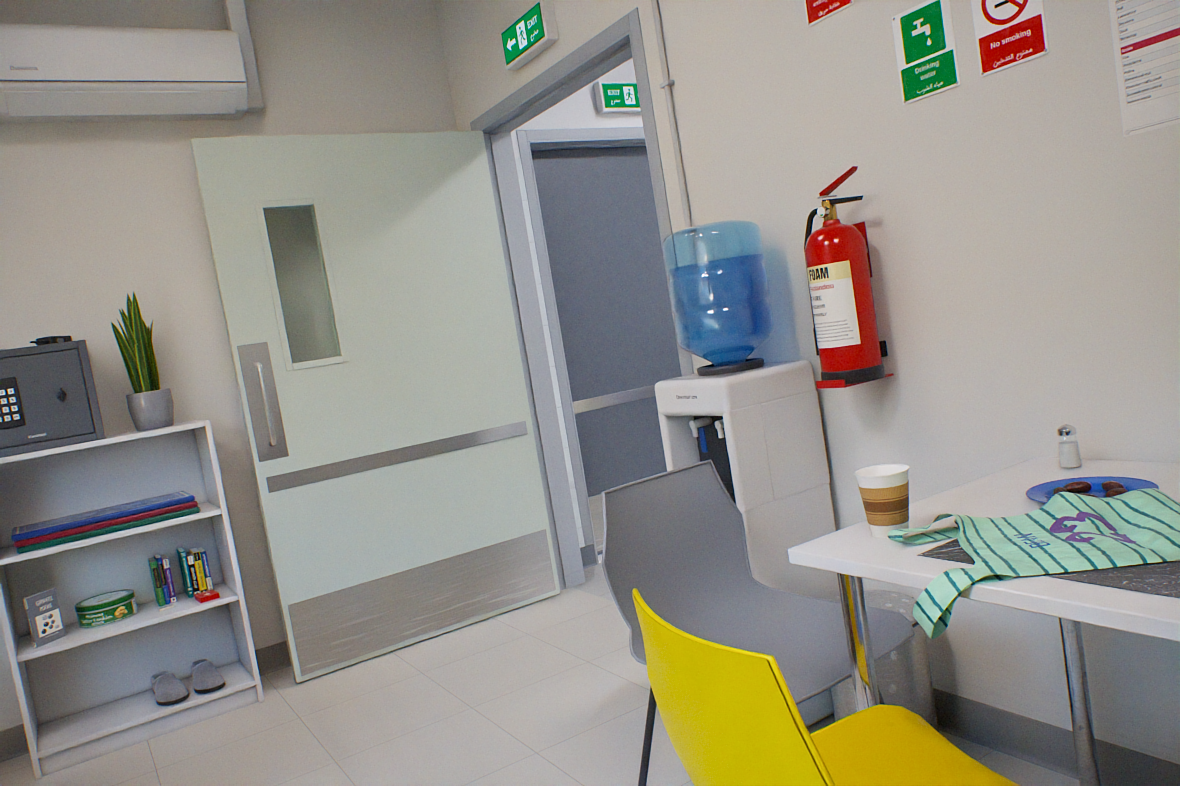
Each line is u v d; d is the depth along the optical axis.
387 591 3.551
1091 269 1.761
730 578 2.090
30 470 3.141
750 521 2.272
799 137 2.335
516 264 3.935
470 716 2.824
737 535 2.122
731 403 2.247
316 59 3.713
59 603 3.179
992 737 2.153
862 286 2.118
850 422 2.361
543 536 3.924
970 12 1.878
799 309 2.444
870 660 1.506
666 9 2.689
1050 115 1.775
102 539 2.994
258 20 3.595
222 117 3.480
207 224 3.242
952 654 2.214
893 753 1.329
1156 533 1.265
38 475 3.154
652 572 1.991
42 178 3.195
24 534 2.899
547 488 4.003
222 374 3.497
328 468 3.436
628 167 4.652
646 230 4.704
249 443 3.312
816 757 0.888
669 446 2.491
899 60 2.039
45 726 3.112
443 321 3.700
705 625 1.990
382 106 3.857
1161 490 1.518
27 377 2.889
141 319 3.178
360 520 3.501
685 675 1.047
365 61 3.822
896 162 2.097
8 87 2.980
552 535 4.011
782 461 2.334
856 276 2.111
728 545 2.110
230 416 3.509
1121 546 1.234
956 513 1.581
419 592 3.621
